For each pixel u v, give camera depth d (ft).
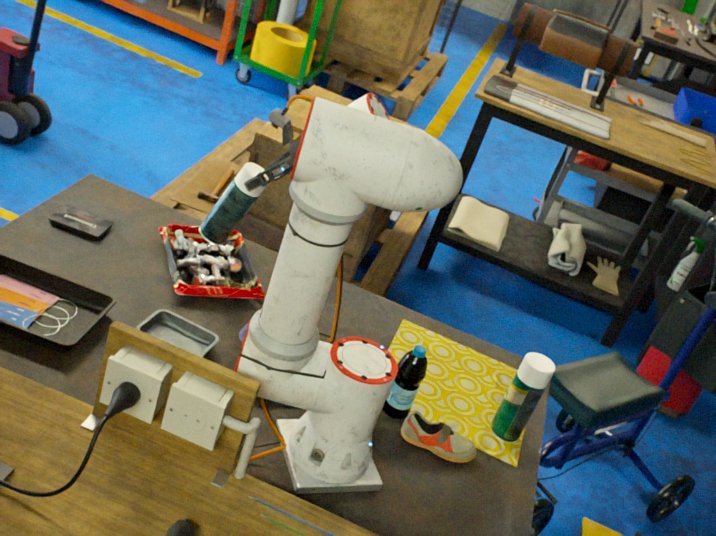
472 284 12.710
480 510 5.017
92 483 4.121
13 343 5.035
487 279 12.977
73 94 13.983
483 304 12.316
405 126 3.764
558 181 13.540
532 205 15.861
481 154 17.270
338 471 4.727
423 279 12.403
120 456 4.301
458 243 12.273
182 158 13.294
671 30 18.288
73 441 4.297
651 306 13.830
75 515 3.951
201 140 14.013
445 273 12.746
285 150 10.000
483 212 13.247
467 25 25.624
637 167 11.108
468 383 6.014
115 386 4.135
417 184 3.691
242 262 6.346
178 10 17.372
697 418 11.495
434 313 11.716
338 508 4.699
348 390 4.490
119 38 16.545
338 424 4.609
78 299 5.499
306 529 4.258
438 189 3.751
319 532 4.267
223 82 16.343
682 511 9.814
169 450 4.422
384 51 17.564
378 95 18.363
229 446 4.306
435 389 5.841
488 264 13.395
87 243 6.067
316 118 3.633
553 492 9.403
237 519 4.185
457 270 12.934
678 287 12.799
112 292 5.688
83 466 3.875
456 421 5.622
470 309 12.091
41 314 5.272
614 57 11.718
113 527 3.954
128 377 4.086
